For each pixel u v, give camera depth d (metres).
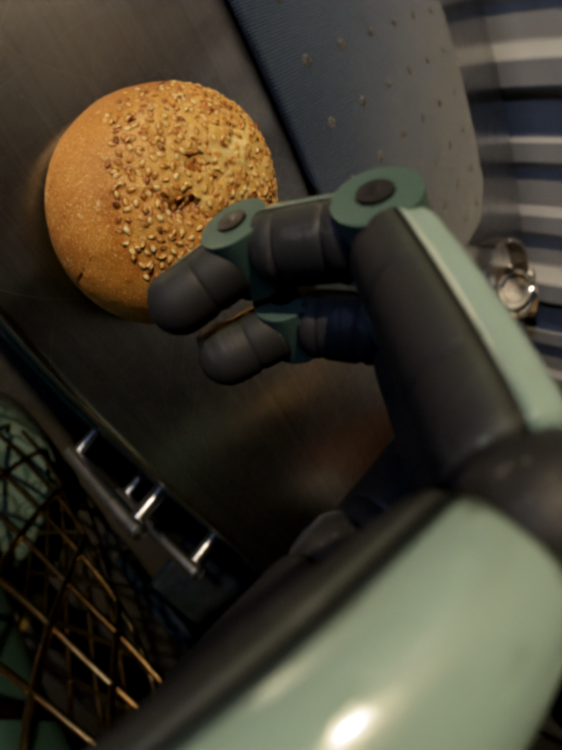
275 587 0.053
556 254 0.428
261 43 0.132
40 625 1.028
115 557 1.179
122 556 1.172
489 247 0.318
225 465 0.178
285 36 0.138
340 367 0.220
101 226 0.093
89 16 0.093
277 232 0.058
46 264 0.109
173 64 0.117
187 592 1.150
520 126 0.349
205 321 0.069
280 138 0.157
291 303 0.071
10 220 0.098
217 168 0.101
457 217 0.275
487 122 0.300
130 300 0.108
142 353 0.139
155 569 1.300
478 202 0.298
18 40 0.082
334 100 0.165
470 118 0.264
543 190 0.384
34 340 0.112
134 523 0.258
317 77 0.155
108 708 0.287
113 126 0.088
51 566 0.429
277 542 0.218
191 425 0.161
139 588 1.067
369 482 0.066
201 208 0.102
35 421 0.903
